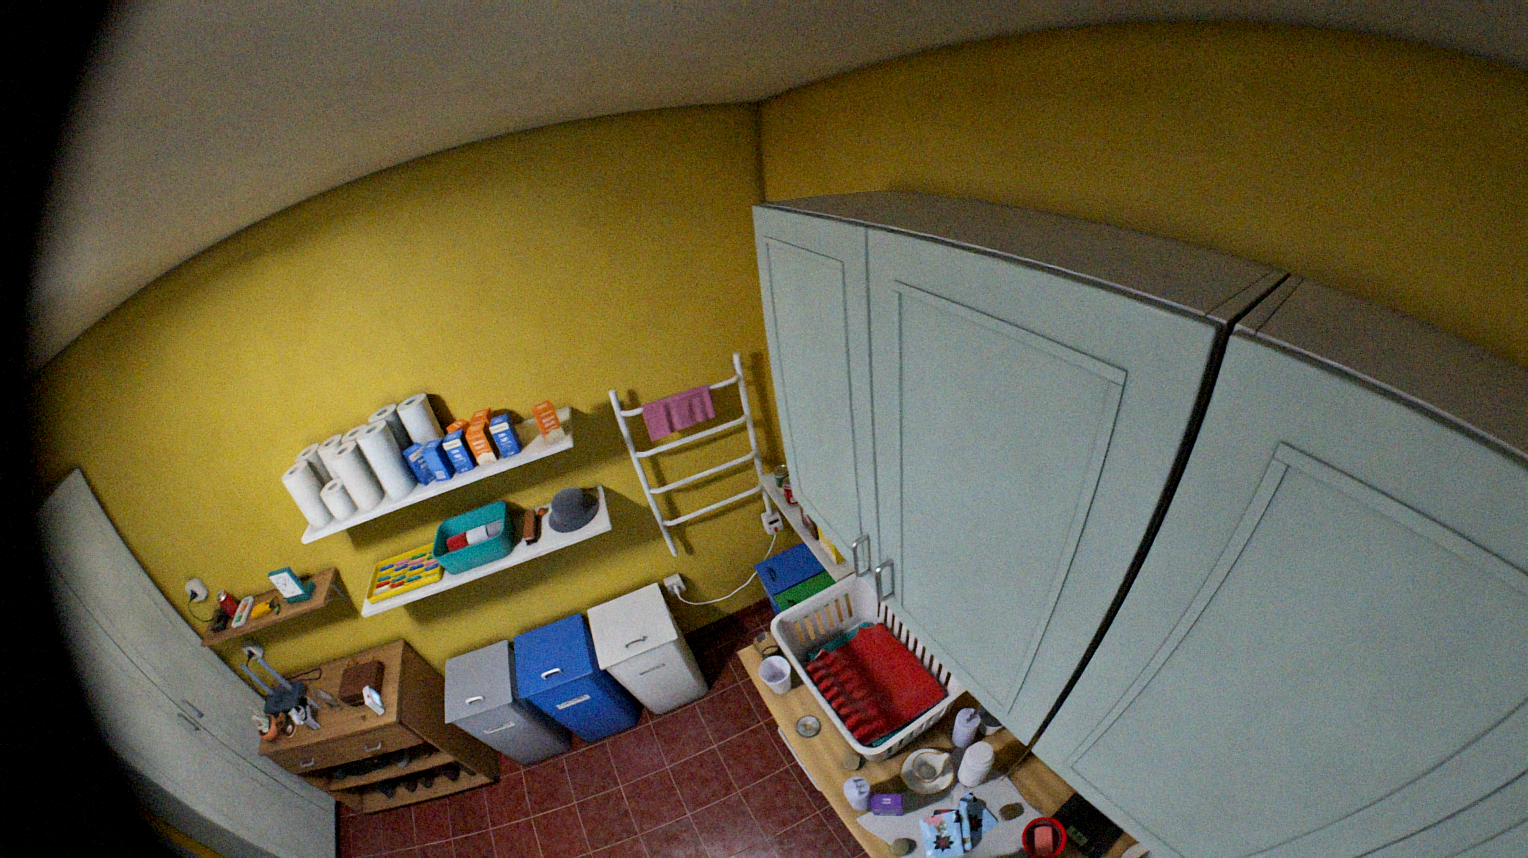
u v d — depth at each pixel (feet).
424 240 2.904
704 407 5.292
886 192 3.006
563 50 1.436
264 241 1.602
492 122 2.395
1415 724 0.463
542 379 4.206
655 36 1.606
